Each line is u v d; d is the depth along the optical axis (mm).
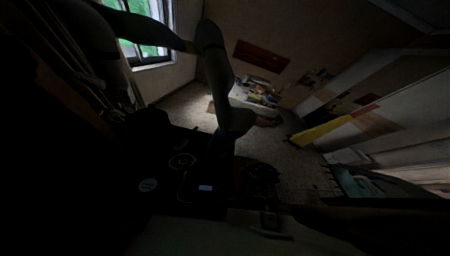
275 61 2553
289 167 1668
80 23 196
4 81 229
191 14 1750
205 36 310
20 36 490
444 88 1269
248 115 272
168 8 1333
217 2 1909
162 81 1779
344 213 188
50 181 291
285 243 211
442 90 1275
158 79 1662
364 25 1921
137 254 109
